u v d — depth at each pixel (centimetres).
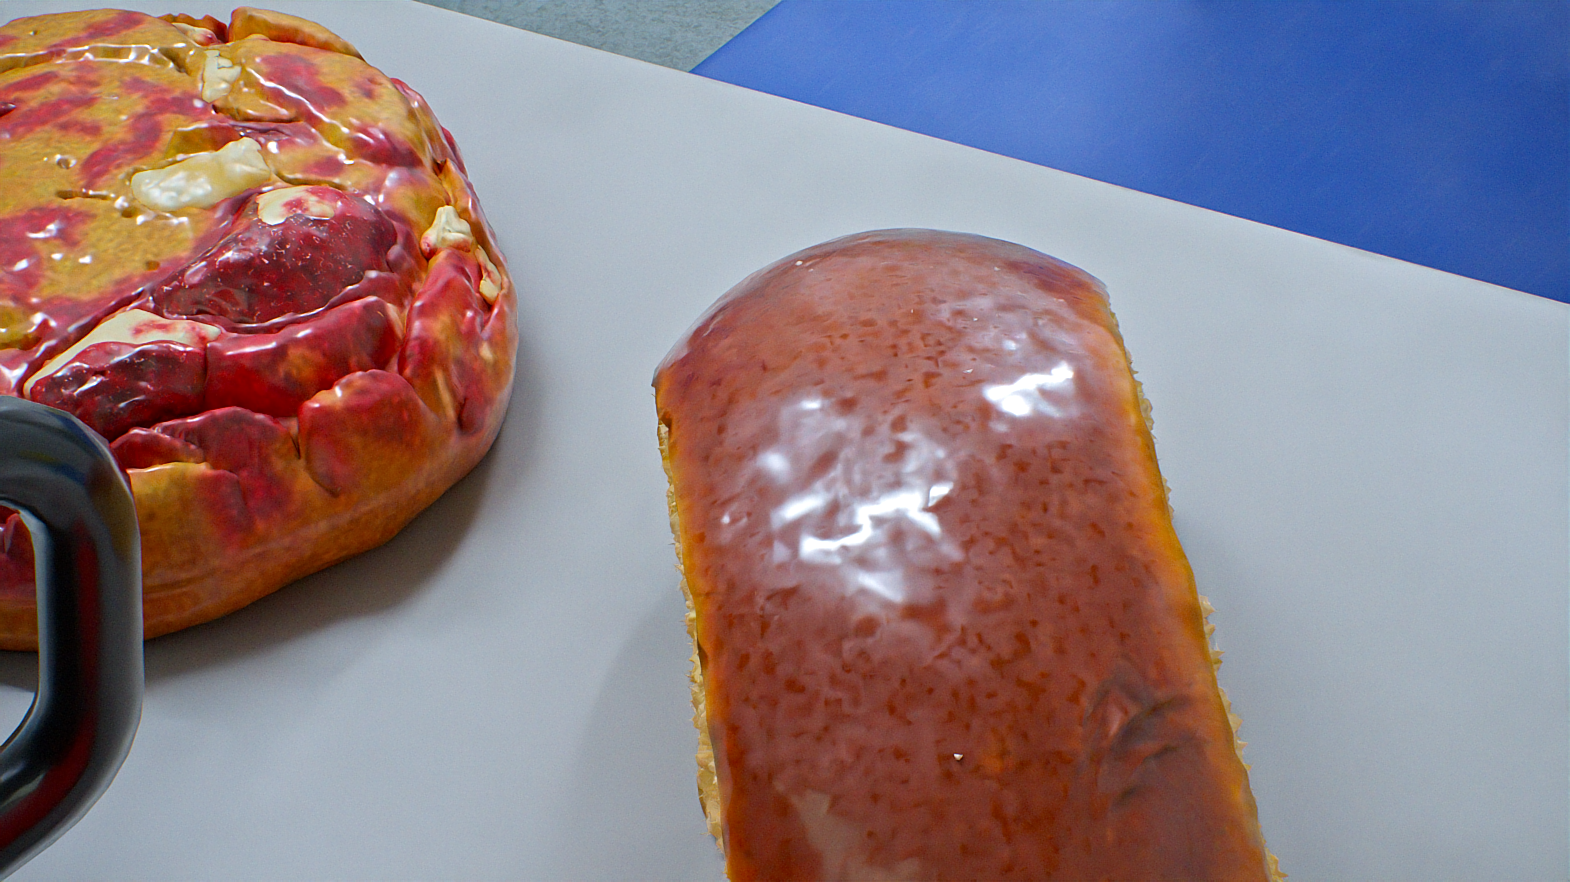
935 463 36.9
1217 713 36.0
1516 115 95.2
